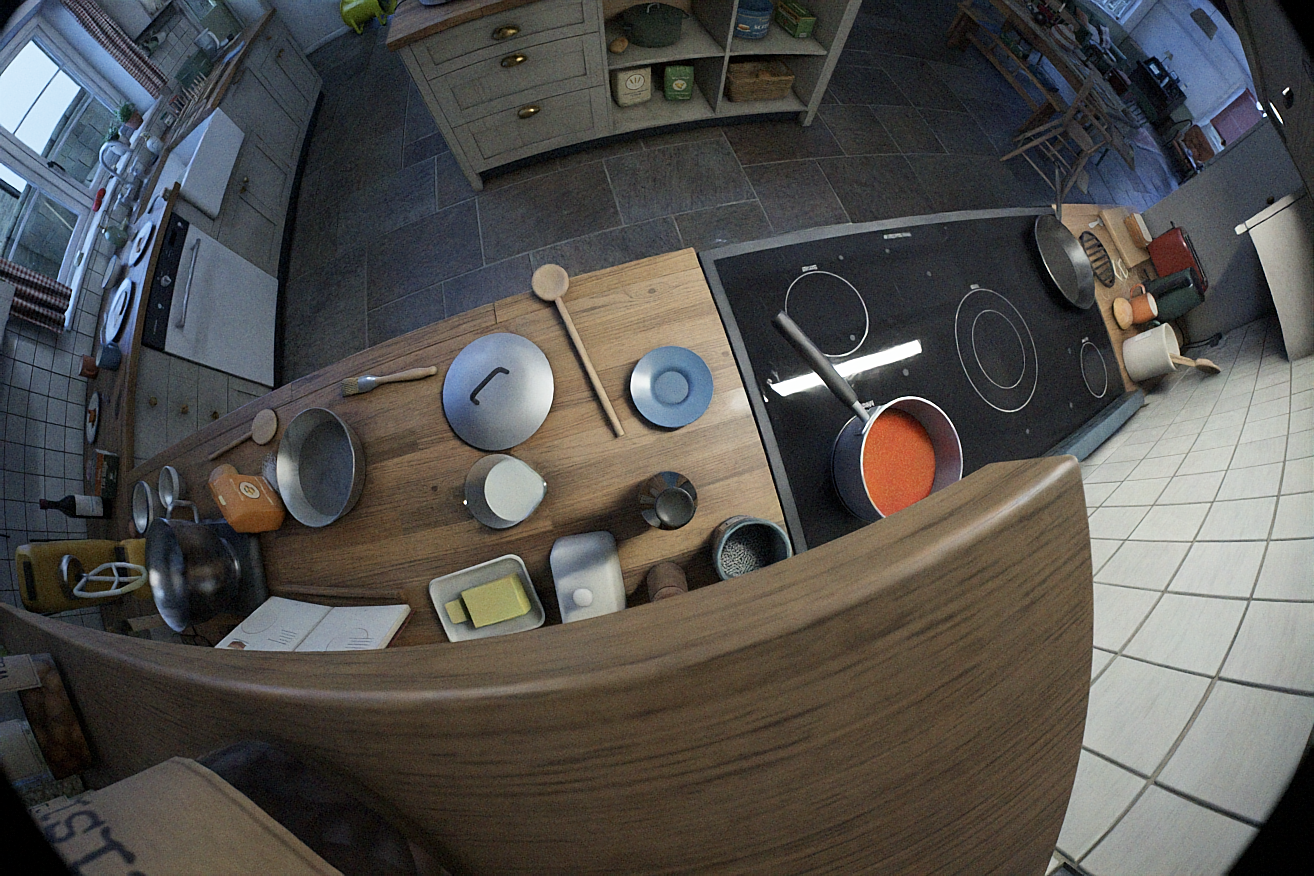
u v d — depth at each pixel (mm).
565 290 618
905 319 627
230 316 1166
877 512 477
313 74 1708
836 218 1694
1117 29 1999
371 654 67
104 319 655
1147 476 324
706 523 571
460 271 1634
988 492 61
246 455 580
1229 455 177
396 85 1925
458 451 588
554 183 1717
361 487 565
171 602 370
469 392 580
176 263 841
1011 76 1780
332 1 1796
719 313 633
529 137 1511
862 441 495
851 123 1830
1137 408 549
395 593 517
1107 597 209
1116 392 608
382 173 1761
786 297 631
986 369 612
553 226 1671
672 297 634
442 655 64
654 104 1655
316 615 479
